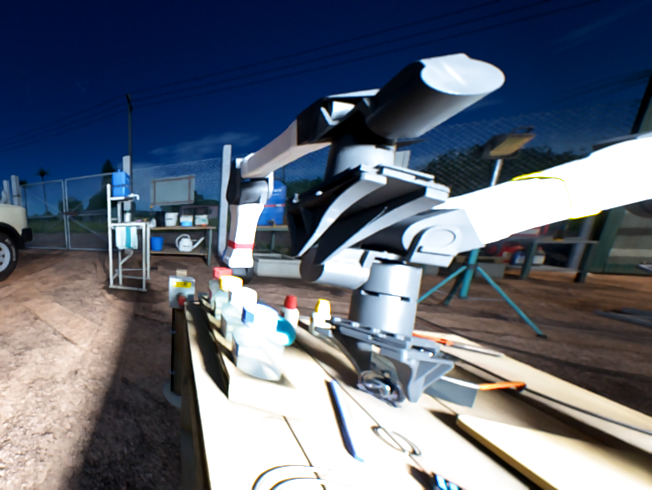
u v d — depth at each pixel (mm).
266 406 287
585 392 298
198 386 335
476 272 2223
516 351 1105
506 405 283
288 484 210
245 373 307
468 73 187
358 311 300
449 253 243
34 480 641
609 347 1108
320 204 264
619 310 1469
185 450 658
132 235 2092
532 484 203
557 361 1029
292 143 348
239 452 240
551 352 1091
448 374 338
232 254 576
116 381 1014
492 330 1298
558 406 279
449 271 2439
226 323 387
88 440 750
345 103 274
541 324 1340
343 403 288
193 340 457
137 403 891
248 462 230
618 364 995
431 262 252
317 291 2027
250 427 268
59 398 932
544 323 1350
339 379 337
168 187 4036
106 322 1590
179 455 692
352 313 308
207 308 522
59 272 3158
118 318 1645
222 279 458
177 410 852
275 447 244
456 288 1527
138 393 941
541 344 1155
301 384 330
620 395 839
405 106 208
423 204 202
